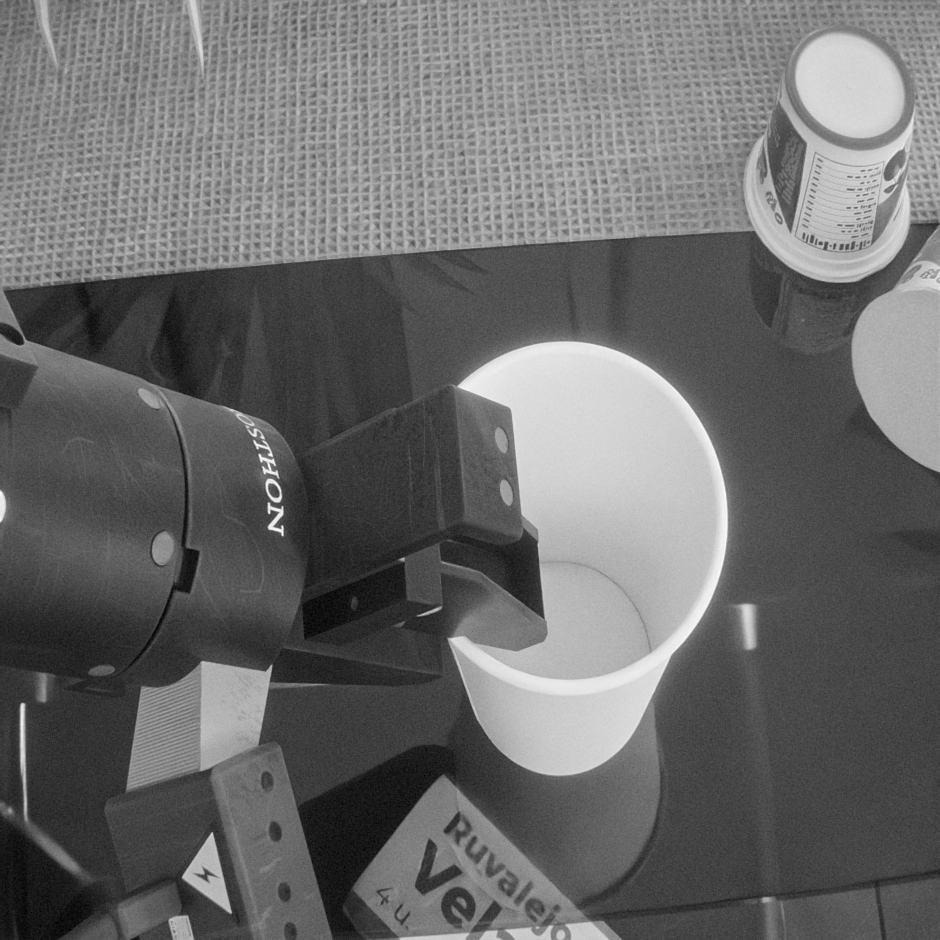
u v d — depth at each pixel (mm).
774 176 552
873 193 534
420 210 580
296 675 425
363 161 590
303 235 577
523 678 401
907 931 1205
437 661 443
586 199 579
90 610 310
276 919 325
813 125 521
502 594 381
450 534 328
